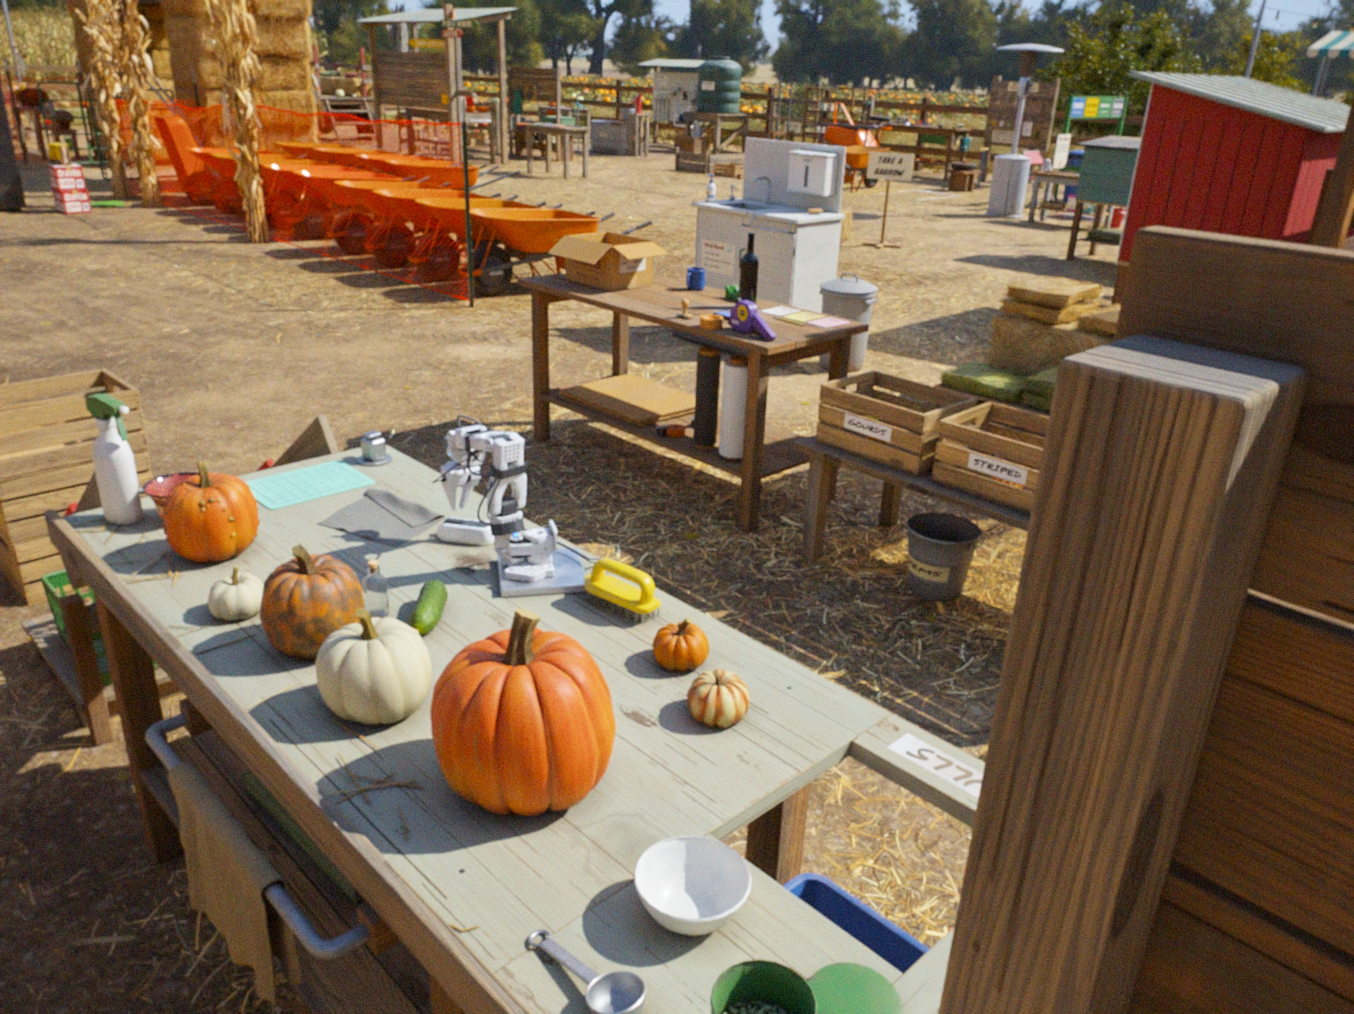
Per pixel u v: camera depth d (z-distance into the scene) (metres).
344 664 1.406
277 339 6.623
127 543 1.966
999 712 0.456
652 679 1.594
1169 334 0.431
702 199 14.306
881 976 1.073
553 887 1.186
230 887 1.388
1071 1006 0.467
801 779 1.403
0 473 3.214
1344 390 0.390
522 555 1.860
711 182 6.768
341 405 5.432
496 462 1.795
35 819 2.466
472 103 15.640
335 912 1.894
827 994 1.048
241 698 1.510
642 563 3.839
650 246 4.603
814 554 3.889
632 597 1.761
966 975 0.509
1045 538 0.418
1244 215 6.550
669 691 1.565
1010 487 3.238
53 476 3.329
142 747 2.229
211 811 1.408
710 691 1.469
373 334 6.825
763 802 1.351
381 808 1.300
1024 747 0.451
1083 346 5.466
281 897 1.276
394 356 6.347
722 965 1.092
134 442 3.473
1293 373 0.386
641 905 1.166
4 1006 1.986
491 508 1.833
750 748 1.441
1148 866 0.457
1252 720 0.446
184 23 12.633
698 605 3.555
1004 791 0.464
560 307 7.761
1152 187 6.909
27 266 8.488
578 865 1.220
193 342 6.487
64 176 11.001
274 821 2.112
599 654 1.656
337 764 1.378
